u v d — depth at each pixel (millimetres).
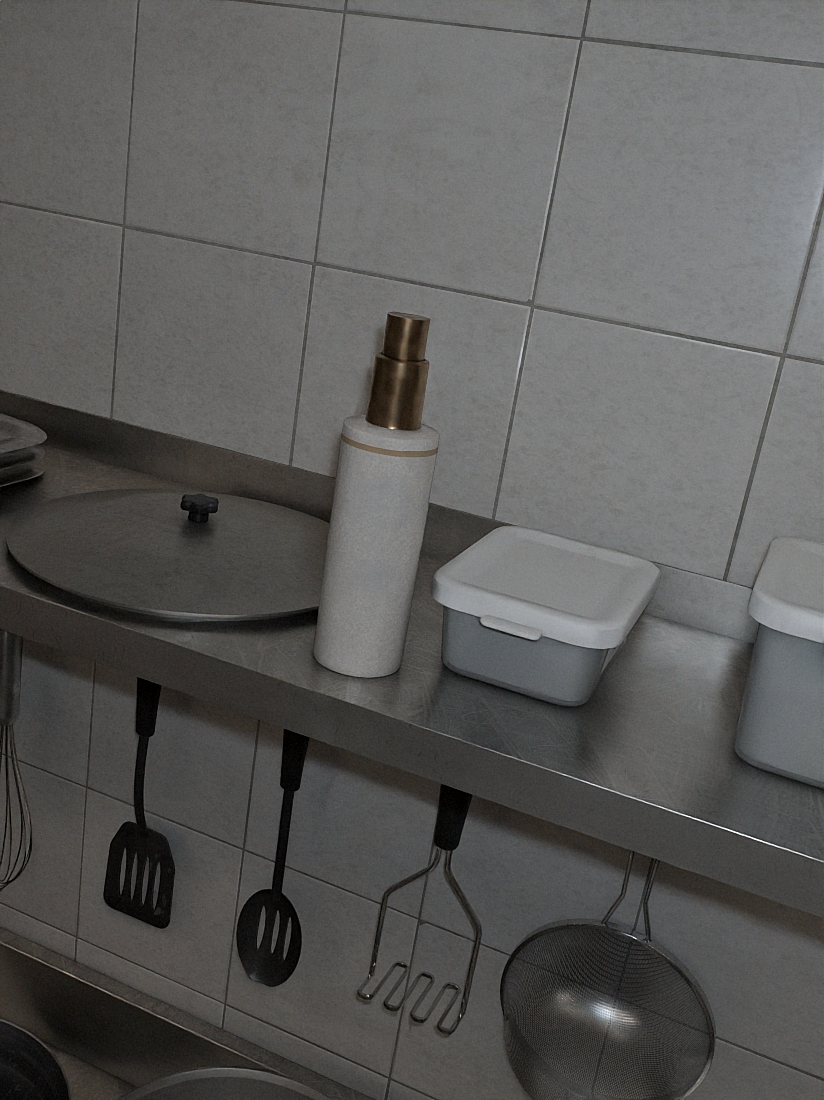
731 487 784
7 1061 1120
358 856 987
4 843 1121
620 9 735
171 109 878
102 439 977
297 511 900
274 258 876
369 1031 1031
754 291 746
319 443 901
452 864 951
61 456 978
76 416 982
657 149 747
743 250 742
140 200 909
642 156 752
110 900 1082
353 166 832
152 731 995
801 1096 878
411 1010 907
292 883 1023
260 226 873
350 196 839
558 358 808
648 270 769
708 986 886
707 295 758
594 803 573
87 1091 1121
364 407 877
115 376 961
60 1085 1071
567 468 826
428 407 856
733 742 642
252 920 1013
